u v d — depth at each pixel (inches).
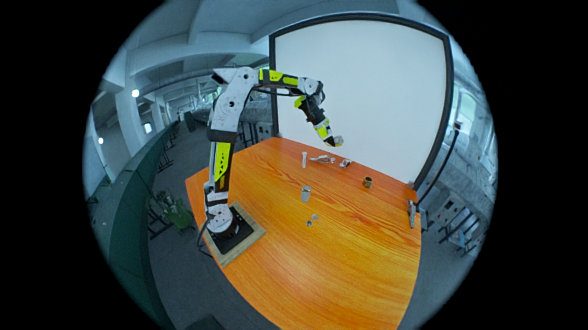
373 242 11.22
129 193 12.79
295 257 11.16
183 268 21.64
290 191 20.41
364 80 17.06
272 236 13.55
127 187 12.41
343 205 17.28
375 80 15.48
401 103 14.08
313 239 13.07
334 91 22.89
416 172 16.75
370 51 12.15
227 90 6.37
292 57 23.66
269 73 7.81
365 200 17.59
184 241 32.24
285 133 40.34
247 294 6.87
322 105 26.83
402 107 14.31
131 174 17.25
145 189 25.20
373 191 19.11
